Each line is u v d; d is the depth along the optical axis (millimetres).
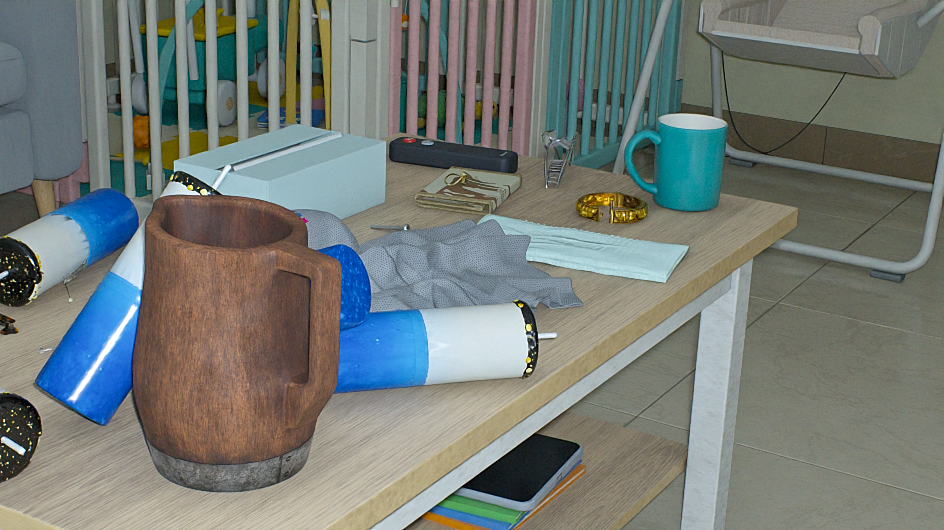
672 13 3612
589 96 3305
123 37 2799
